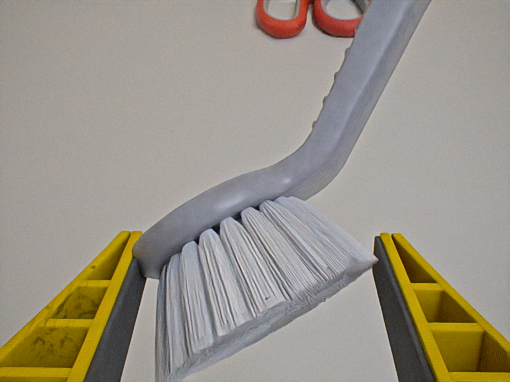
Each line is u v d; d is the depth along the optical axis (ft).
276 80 1.433
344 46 1.494
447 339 0.349
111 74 1.457
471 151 1.298
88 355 0.324
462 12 1.555
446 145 1.309
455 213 1.210
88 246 1.187
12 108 1.402
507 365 0.329
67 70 1.469
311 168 0.425
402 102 1.383
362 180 1.262
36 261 1.171
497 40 1.493
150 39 1.525
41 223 1.220
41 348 0.355
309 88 1.415
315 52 1.484
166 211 1.229
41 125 1.370
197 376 1.036
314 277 0.393
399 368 0.373
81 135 1.350
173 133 1.347
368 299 1.109
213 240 0.406
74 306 0.387
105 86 1.435
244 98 1.402
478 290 1.114
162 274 0.430
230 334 0.386
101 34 1.540
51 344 0.354
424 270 0.410
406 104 1.380
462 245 1.169
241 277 0.385
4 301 1.124
